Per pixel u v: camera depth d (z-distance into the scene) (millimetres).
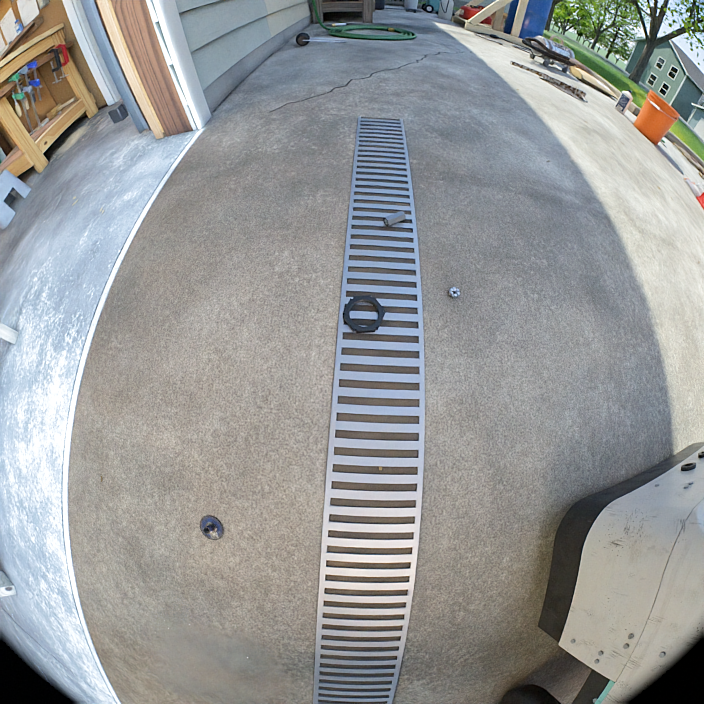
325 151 613
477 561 270
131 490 303
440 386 383
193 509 302
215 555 274
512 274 464
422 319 424
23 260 521
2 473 244
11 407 326
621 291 453
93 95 973
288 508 313
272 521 304
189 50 516
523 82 1010
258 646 202
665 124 817
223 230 508
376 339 413
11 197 732
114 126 860
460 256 478
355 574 269
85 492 285
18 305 446
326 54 1041
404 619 232
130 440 338
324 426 361
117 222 542
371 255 474
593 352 397
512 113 776
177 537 279
